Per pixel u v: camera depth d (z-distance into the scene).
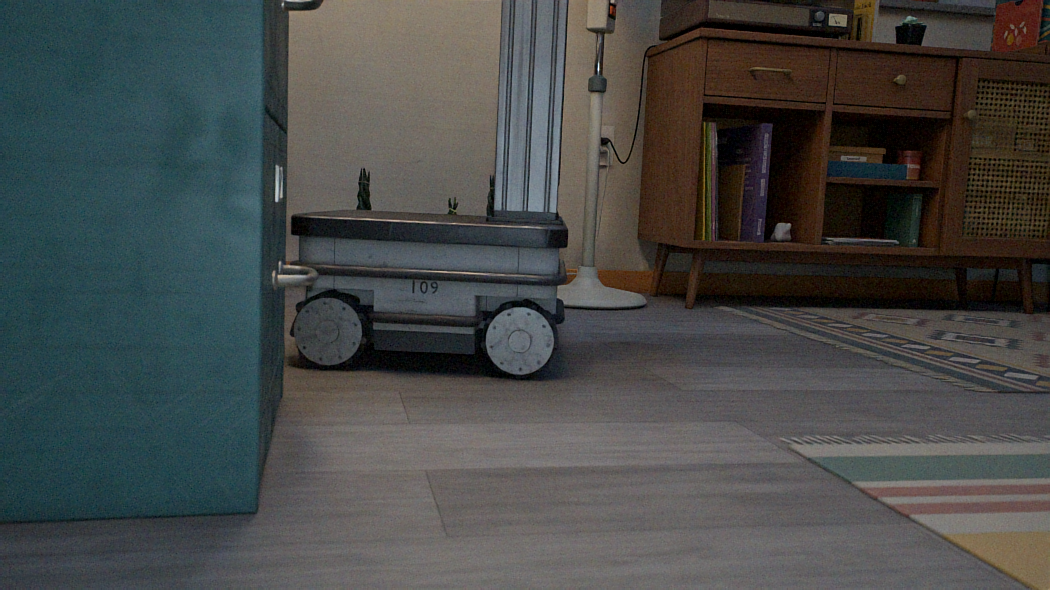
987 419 1.342
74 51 0.750
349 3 2.582
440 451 1.044
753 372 1.618
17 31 0.740
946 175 2.597
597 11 2.430
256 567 0.713
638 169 2.819
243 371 0.807
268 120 0.846
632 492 0.932
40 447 0.779
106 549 0.737
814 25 2.442
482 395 1.337
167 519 0.805
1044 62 2.587
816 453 1.097
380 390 1.339
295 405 1.228
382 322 1.441
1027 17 2.728
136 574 0.693
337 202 2.637
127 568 0.703
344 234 1.426
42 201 0.757
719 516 0.874
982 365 1.783
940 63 2.532
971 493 0.974
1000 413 1.387
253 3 0.774
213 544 0.754
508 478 0.958
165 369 0.793
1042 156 2.672
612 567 0.743
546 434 1.138
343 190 2.637
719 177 2.690
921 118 2.583
